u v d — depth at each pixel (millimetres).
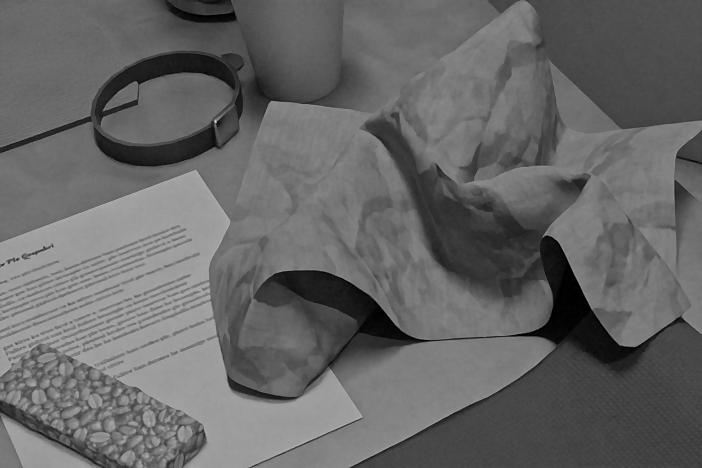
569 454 795
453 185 862
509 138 916
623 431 793
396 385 855
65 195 997
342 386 858
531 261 875
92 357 890
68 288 933
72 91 1071
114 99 1060
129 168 1012
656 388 794
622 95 2159
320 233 854
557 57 2175
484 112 905
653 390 794
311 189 898
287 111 982
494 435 812
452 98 898
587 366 821
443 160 879
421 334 877
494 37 930
